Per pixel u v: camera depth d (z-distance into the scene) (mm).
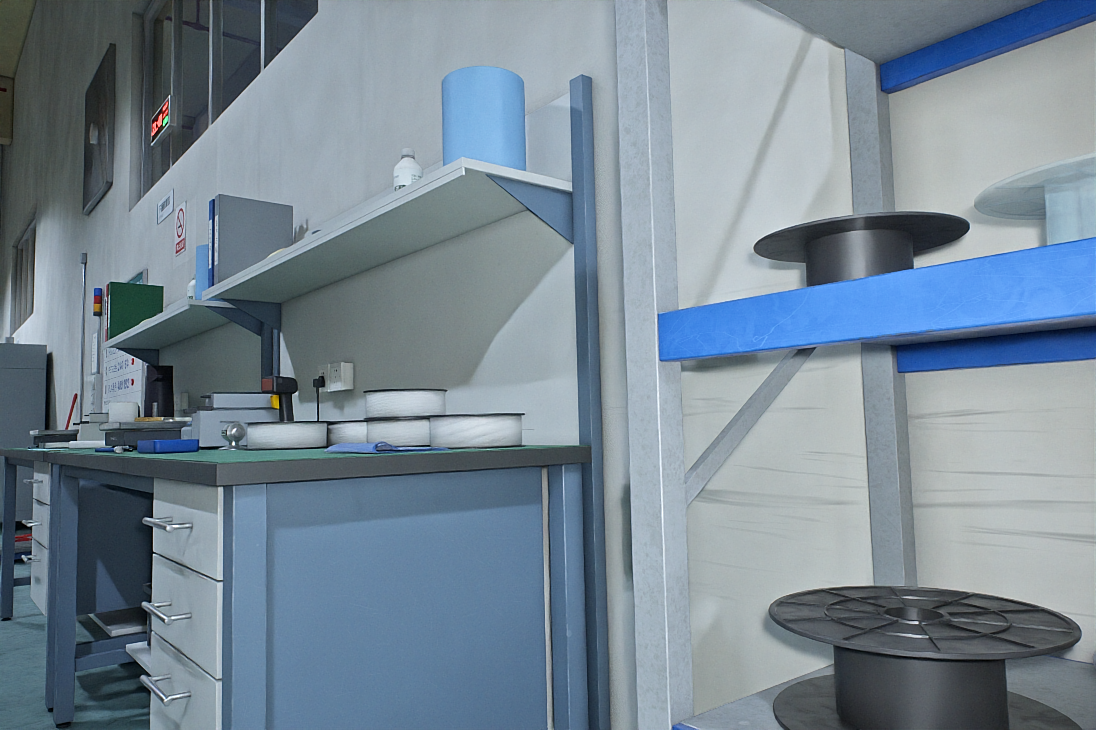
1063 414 965
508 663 1505
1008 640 663
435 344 2087
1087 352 909
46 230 8697
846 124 1204
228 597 1160
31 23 10600
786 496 1266
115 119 5774
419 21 2256
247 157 3411
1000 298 540
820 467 1221
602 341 1616
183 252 4185
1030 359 956
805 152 1258
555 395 1691
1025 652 628
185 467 1251
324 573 1291
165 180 4540
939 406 1082
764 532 1297
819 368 1227
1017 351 967
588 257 1614
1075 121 965
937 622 728
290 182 3005
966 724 679
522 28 1866
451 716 1419
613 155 1607
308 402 2743
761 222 1320
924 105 1111
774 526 1282
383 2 2438
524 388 1777
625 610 1541
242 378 3300
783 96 1294
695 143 1438
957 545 1058
